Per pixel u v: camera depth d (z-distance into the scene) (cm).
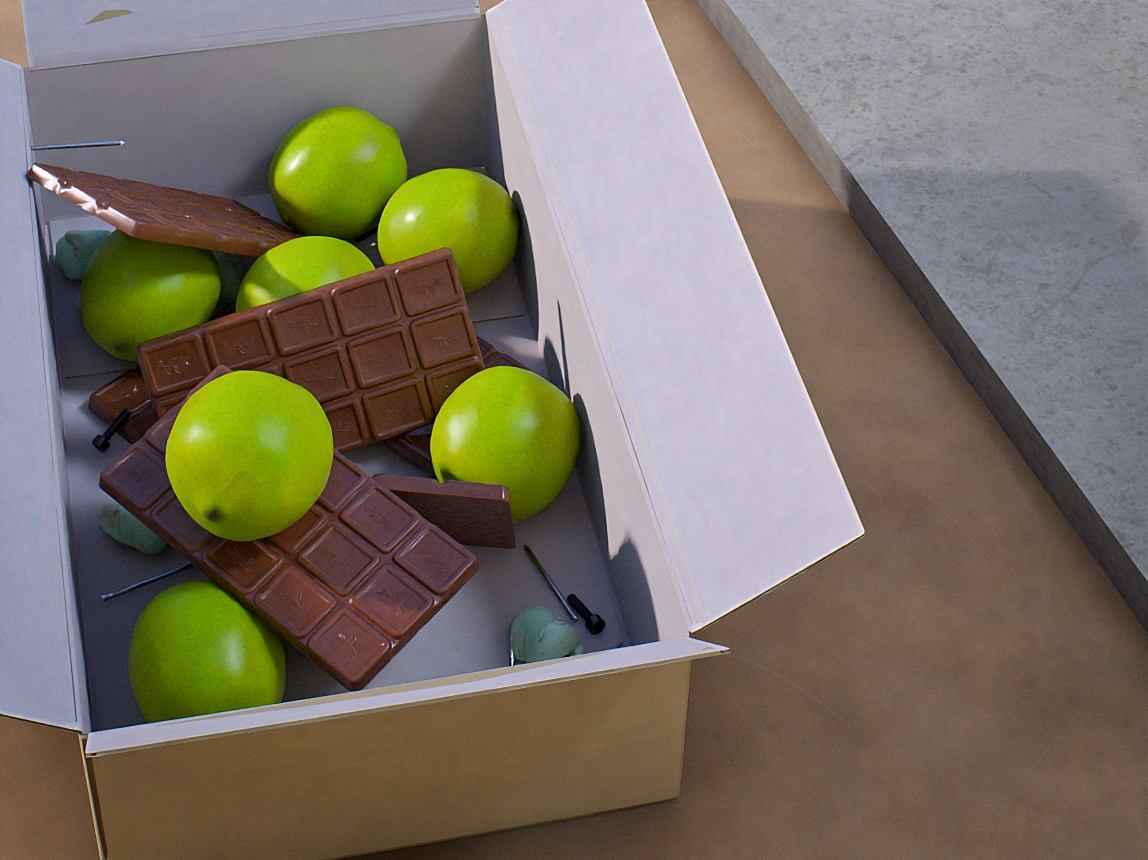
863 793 103.8
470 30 129.6
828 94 137.3
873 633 110.7
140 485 106.2
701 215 111.5
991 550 114.7
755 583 97.0
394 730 96.2
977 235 128.3
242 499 100.3
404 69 130.2
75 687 94.0
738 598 97.0
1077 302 124.4
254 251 120.4
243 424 100.7
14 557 97.6
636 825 102.3
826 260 130.4
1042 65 139.9
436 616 110.5
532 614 108.8
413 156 133.8
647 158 115.7
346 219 126.1
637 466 104.0
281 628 102.0
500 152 129.6
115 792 94.8
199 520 101.9
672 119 116.5
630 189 115.0
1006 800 103.6
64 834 101.0
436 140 133.5
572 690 97.2
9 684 92.3
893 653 109.8
